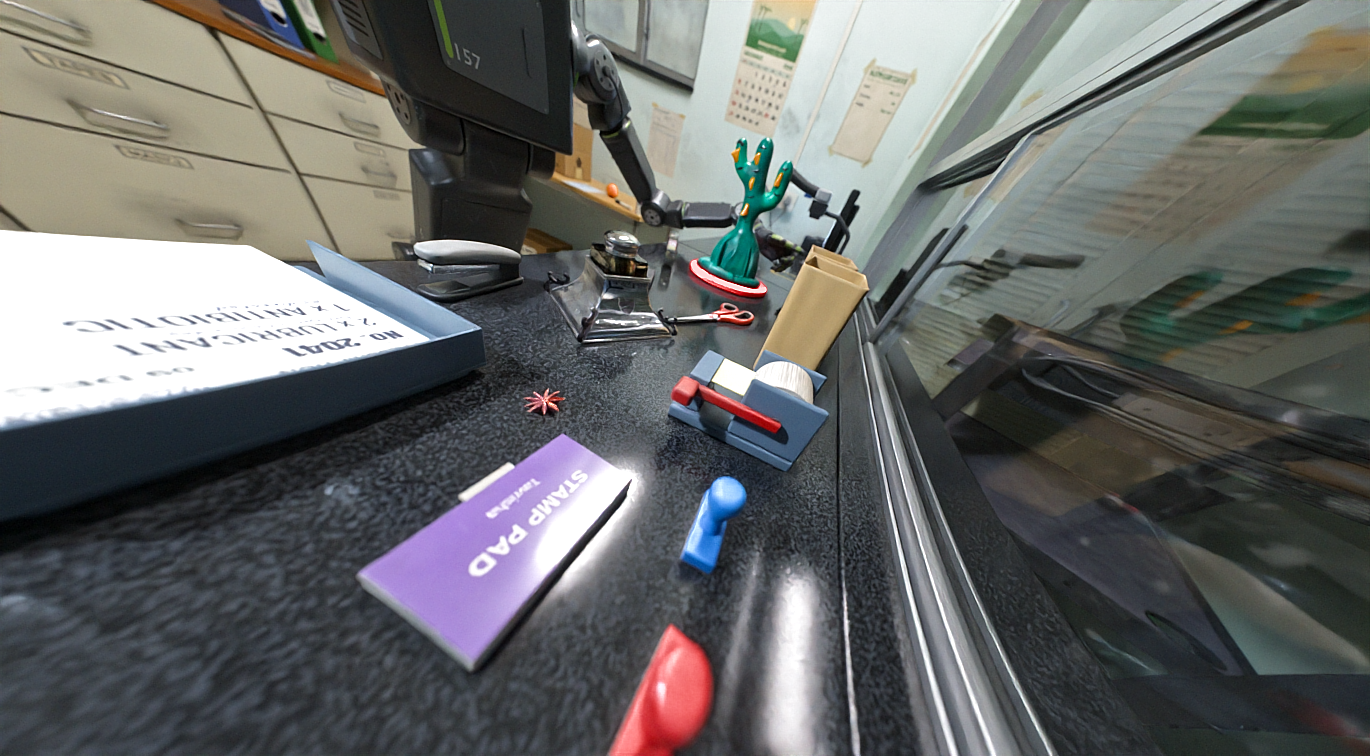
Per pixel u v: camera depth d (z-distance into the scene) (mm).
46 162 1280
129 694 135
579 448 235
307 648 145
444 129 614
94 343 209
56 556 157
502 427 246
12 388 185
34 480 156
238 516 172
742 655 179
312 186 1608
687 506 241
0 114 1232
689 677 121
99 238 270
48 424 150
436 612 147
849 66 1467
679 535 220
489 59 584
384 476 198
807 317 391
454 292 362
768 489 281
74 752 128
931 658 211
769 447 294
